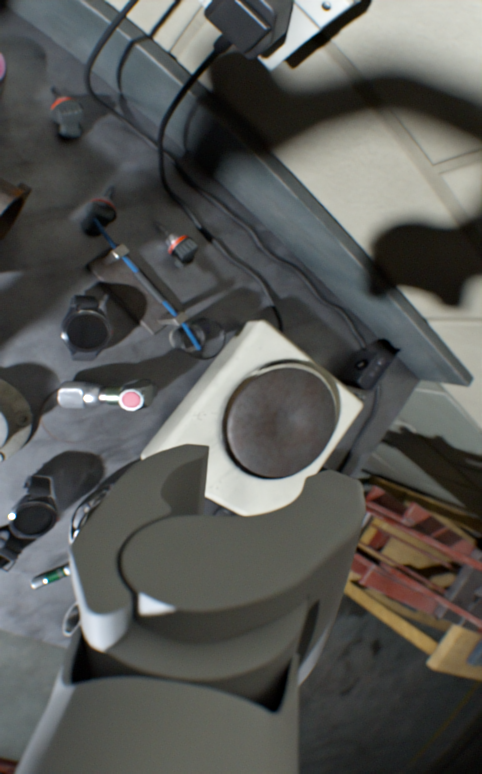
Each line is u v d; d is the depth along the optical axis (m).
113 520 0.132
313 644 0.146
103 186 0.440
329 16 0.224
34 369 0.439
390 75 0.279
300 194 0.446
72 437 0.467
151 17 0.329
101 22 0.335
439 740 2.955
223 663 0.097
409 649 2.401
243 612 0.103
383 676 2.336
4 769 1.321
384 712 2.436
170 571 0.112
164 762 0.069
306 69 0.311
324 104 0.336
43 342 0.439
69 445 0.467
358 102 0.317
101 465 0.486
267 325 0.491
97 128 0.426
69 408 0.461
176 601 0.101
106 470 0.490
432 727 2.817
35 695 1.401
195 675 0.093
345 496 0.165
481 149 0.297
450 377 0.633
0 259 0.408
